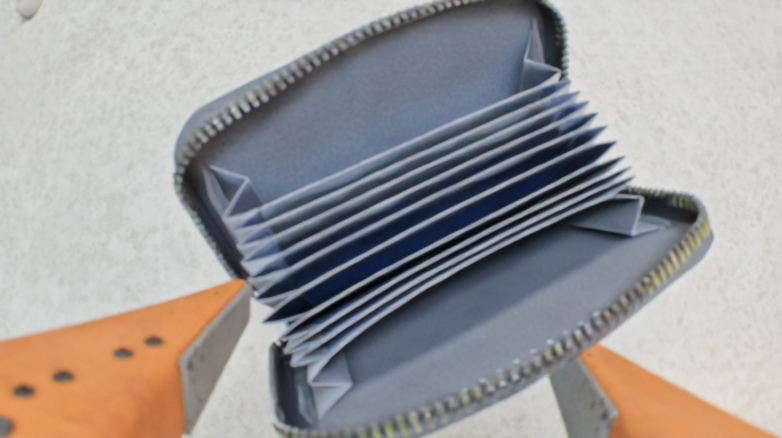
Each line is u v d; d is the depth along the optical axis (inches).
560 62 5.87
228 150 4.99
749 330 10.06
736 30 12.50
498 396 3.57
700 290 10.36
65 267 10.54
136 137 11.44
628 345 10.06
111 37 12.34
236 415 9.70
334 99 5.16
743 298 10.29
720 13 12.66
